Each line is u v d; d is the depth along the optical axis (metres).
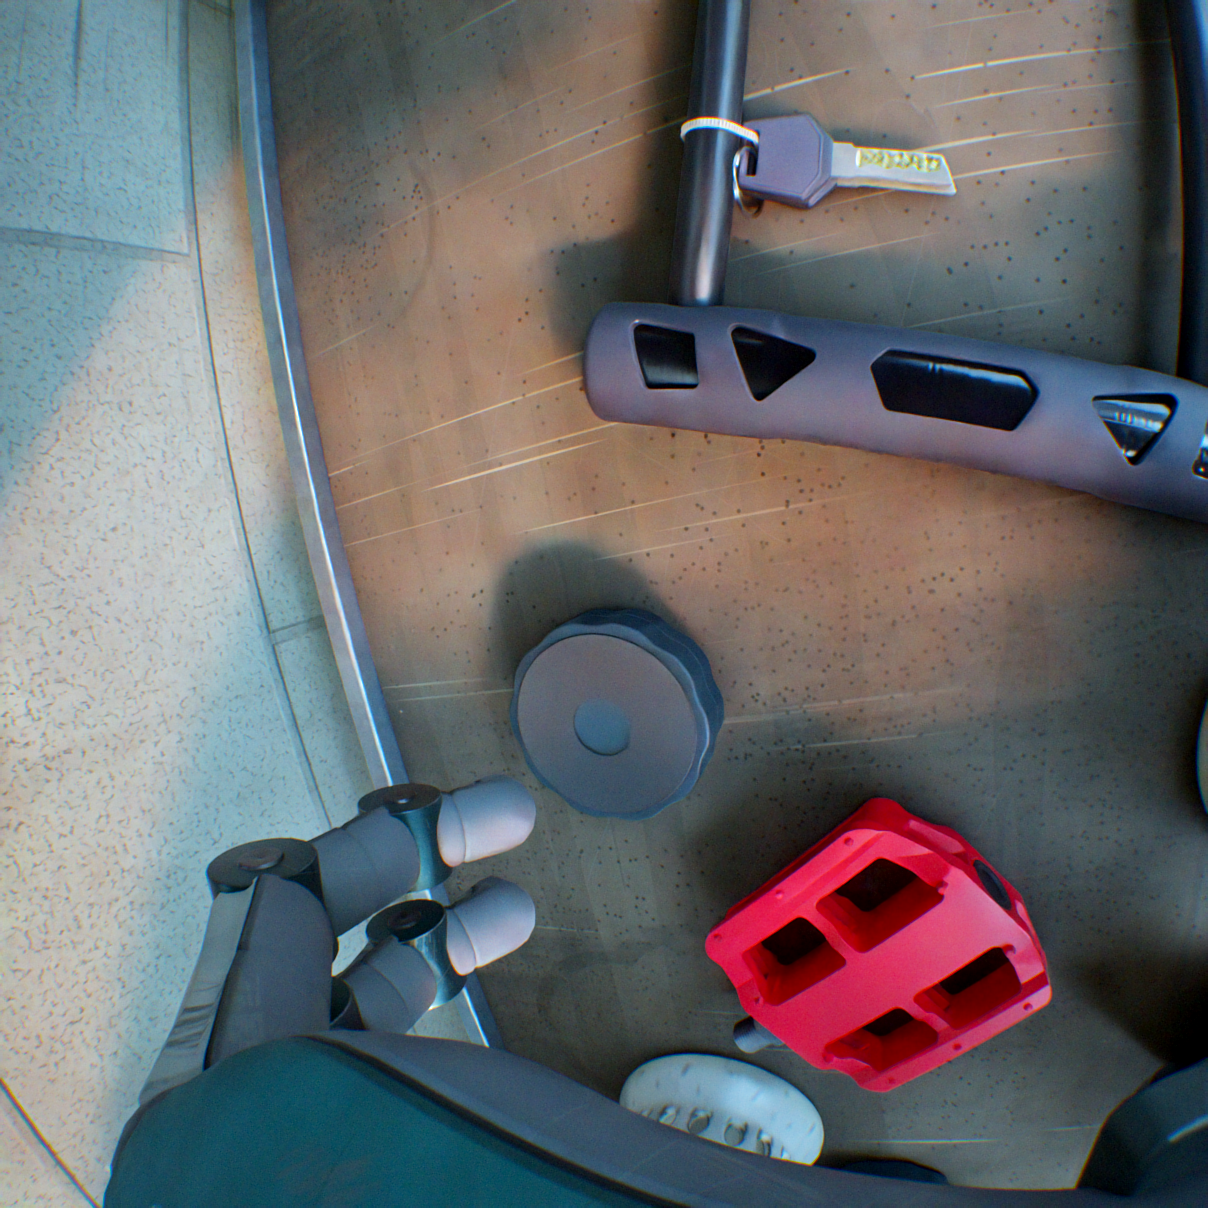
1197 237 0.116
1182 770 0.161
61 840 0.218
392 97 0.215
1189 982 0.168
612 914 0.256
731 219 0.169
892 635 0.192
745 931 0.204
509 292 0.216
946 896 0.175
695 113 0.158
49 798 0.217
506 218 0.210
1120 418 0.127
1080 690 0.172
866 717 0.200
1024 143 0.143
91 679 0.245
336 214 0.237
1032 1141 0.203
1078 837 0.179
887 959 0.187
